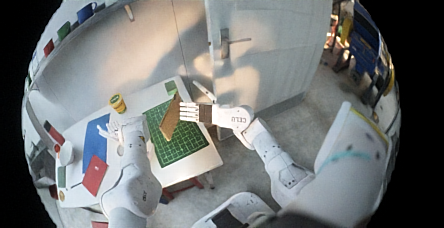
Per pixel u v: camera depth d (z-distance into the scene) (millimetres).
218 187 1255
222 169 1351
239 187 1238
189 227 1047
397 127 291
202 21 770
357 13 790
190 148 682
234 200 848
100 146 710
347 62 2161
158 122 778
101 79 749
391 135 417
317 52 1076
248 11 615
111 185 581
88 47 558
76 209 1004
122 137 458
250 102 1231
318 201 76
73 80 627
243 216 727
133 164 362
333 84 1913
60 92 604
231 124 524
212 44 710
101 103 867
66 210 930
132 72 832
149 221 1071
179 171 624
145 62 826
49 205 624
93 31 510
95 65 663
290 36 836
